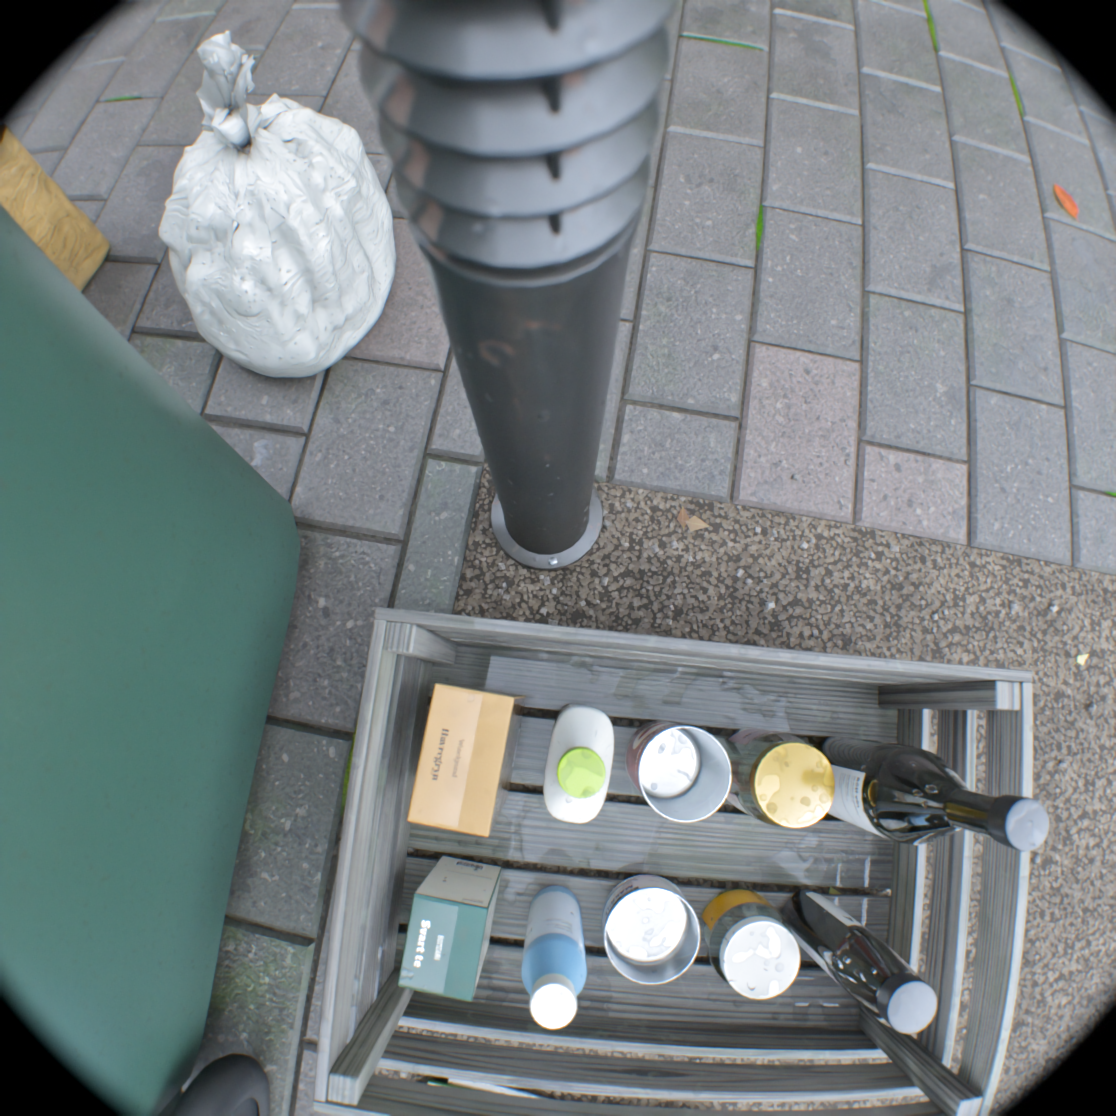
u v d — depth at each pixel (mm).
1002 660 642
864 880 578
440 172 182
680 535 670
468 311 249
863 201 775
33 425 248
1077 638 647
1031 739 426
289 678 635
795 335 722
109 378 303
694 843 588
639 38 140
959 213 773
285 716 629
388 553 664
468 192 182
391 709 500
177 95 818
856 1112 401
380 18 137
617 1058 478
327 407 699
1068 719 628
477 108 155
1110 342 728
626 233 224
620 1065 467
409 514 679
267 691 559
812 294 734
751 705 616
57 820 295
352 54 828
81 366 279
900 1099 542
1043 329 728
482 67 136
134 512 333
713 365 711
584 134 161
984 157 791
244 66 461
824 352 722
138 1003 384
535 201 182
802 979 558
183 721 418
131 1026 374
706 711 615
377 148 786
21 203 596
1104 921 578
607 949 526
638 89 162
